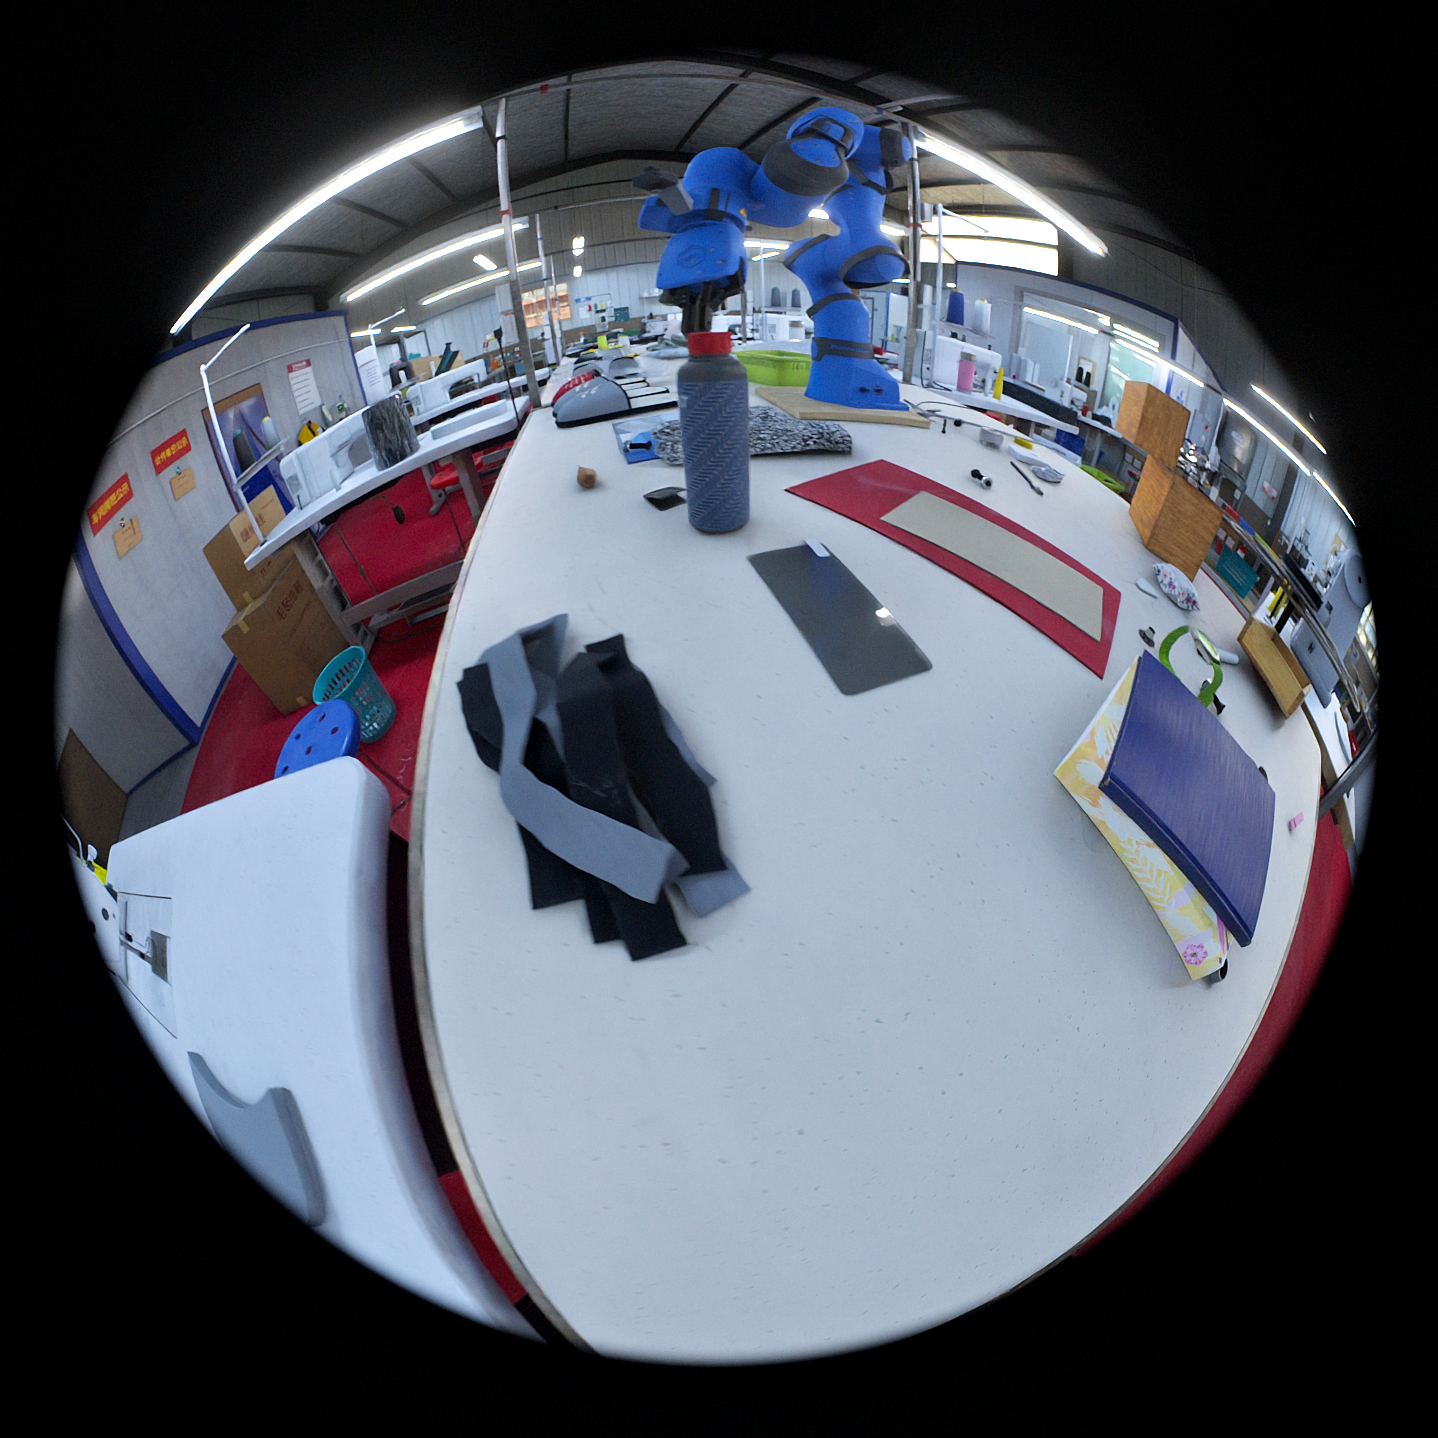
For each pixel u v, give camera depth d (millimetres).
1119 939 131
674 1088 124
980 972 143
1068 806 187
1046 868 168
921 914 165
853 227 354
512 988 150
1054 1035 111
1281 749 158
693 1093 123
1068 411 1212
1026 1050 111
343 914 170
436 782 219
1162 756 149
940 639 272
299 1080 84
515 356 6113
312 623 1280
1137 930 130
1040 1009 123
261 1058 78
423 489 2929
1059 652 262
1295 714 177
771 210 258
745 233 5211
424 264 3640
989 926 156
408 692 1330
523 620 304
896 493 416
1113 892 149
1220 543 2390
